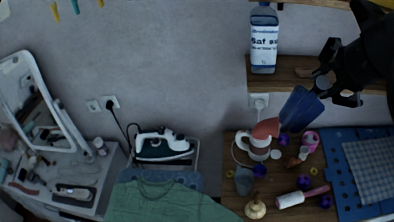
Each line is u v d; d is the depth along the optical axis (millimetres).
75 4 409
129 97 997
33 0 575
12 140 1180
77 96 992
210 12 707
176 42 795
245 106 1020
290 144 1040
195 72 894
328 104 988
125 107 1045
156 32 762
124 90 966
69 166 1100
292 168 951
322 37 748
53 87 943
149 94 982
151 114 1075
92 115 1093
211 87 948
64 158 1140
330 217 776
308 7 669
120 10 686
